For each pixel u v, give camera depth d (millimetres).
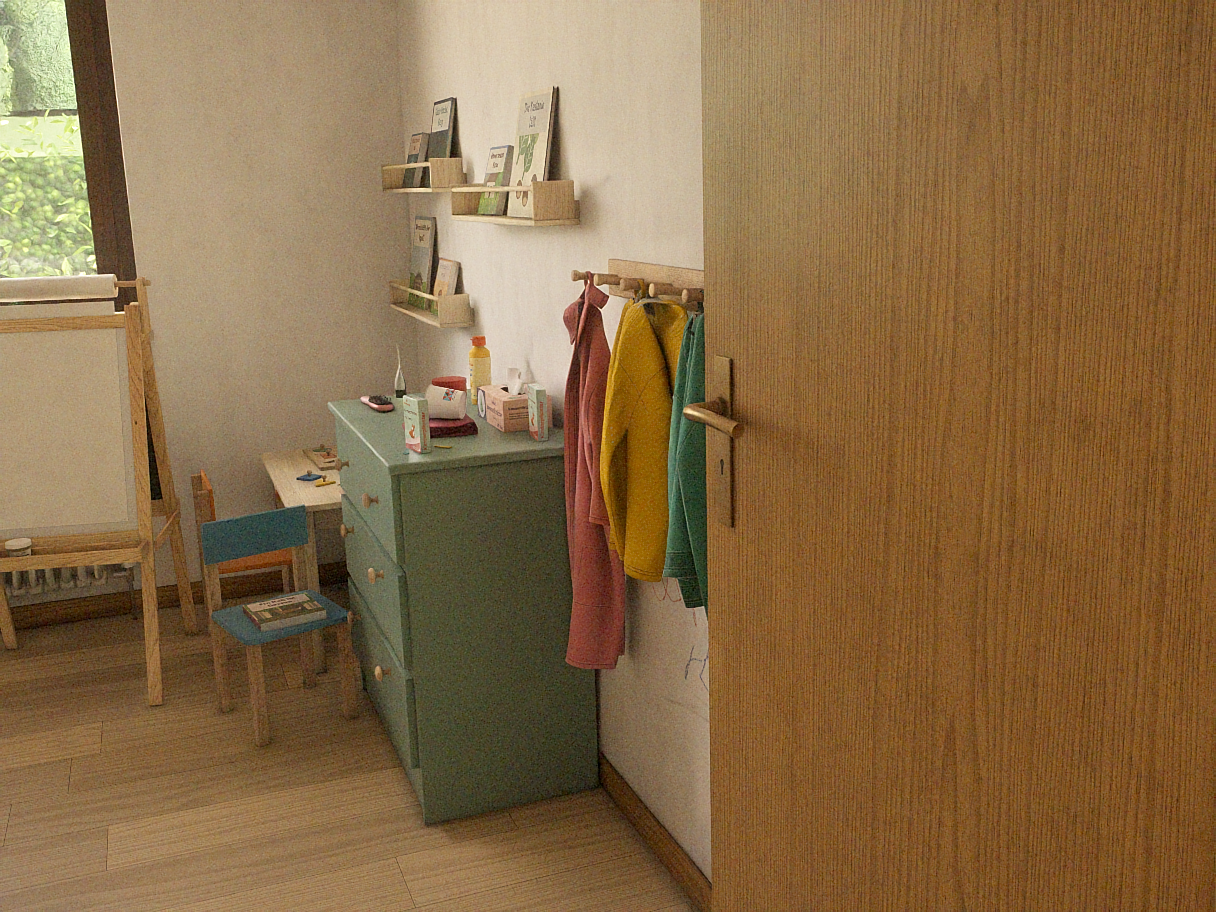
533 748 2626
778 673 1480
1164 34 857
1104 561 966
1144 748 949
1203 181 841
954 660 1158
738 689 1585
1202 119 836
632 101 2160
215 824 2598
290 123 3828
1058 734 1037
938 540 1160
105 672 3445
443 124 3362
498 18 2858
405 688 2515
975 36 1035
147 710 3182
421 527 2436
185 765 2870
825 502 1338
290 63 3794
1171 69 855
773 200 1367
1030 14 973
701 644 2129
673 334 1960
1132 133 893
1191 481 879
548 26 2535
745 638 1550
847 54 1207
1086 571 985
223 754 2920
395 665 2604
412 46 3717
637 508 2067
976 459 1095
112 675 3421
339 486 3453
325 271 3955
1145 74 876
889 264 1182
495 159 2912
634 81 2143
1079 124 939
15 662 3539
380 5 3860
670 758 2326
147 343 3321
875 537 1257
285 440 4012
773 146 1355
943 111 1084
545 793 2658
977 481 1098
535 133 2609
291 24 3773
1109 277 928
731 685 1602
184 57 3679
